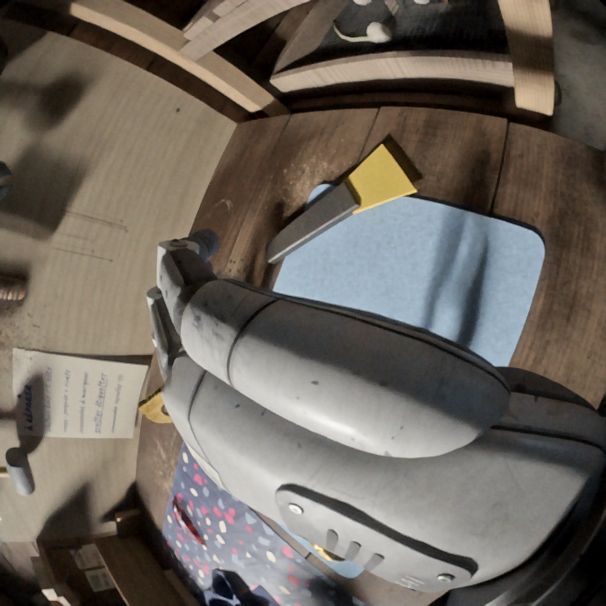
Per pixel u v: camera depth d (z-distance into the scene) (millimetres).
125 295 433
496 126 189
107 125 293
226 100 447
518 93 169
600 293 131
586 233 140
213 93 413
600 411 553
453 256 211
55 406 369
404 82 319
